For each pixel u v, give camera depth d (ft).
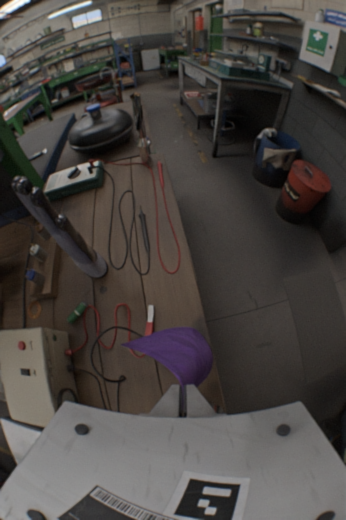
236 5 2.098
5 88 5.969
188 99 6.909
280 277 4.167
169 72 12.364
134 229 1.341
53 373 0.745
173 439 0.174
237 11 1.991
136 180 1.547
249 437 0.166
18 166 1.243
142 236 1.316
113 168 1.635
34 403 0.613
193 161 5.809
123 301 1.137
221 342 3.654
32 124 9.312
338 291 3.942
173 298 1.140
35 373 0.684
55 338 0.865
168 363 0.483
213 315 3.885
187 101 6.781
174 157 5.920
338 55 1.149
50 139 2.091
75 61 7.299
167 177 1.548
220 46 6.340
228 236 4.625
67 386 0.813
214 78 3.596
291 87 3.332
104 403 0.873
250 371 3.375
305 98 3.147
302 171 3.544
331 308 3.764
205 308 3.949
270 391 3.155
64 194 1.484
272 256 4.386
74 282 1.190
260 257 4.383
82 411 0.205
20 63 7.189
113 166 1.649
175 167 5.693
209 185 5.332
